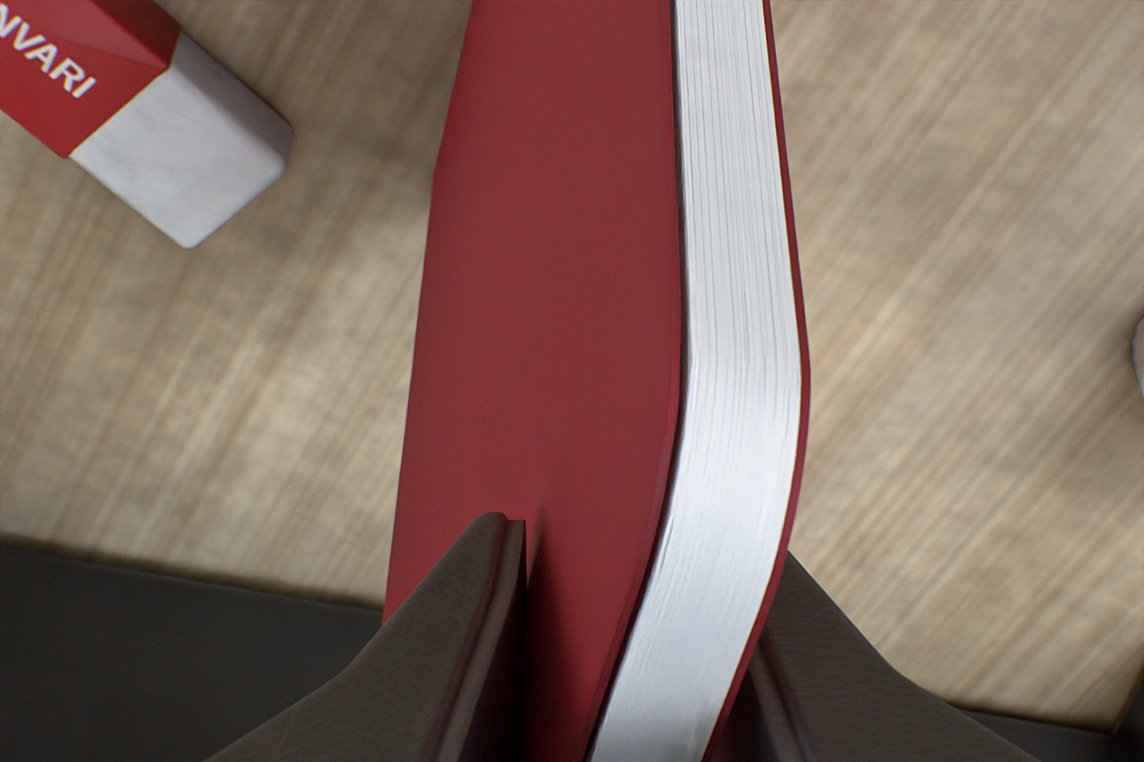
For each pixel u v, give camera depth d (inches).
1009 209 13.25
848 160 13.05
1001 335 13.81
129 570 14.80
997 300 13.65
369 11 12.49
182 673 14.17
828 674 4.10
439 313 10.25
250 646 14.47
